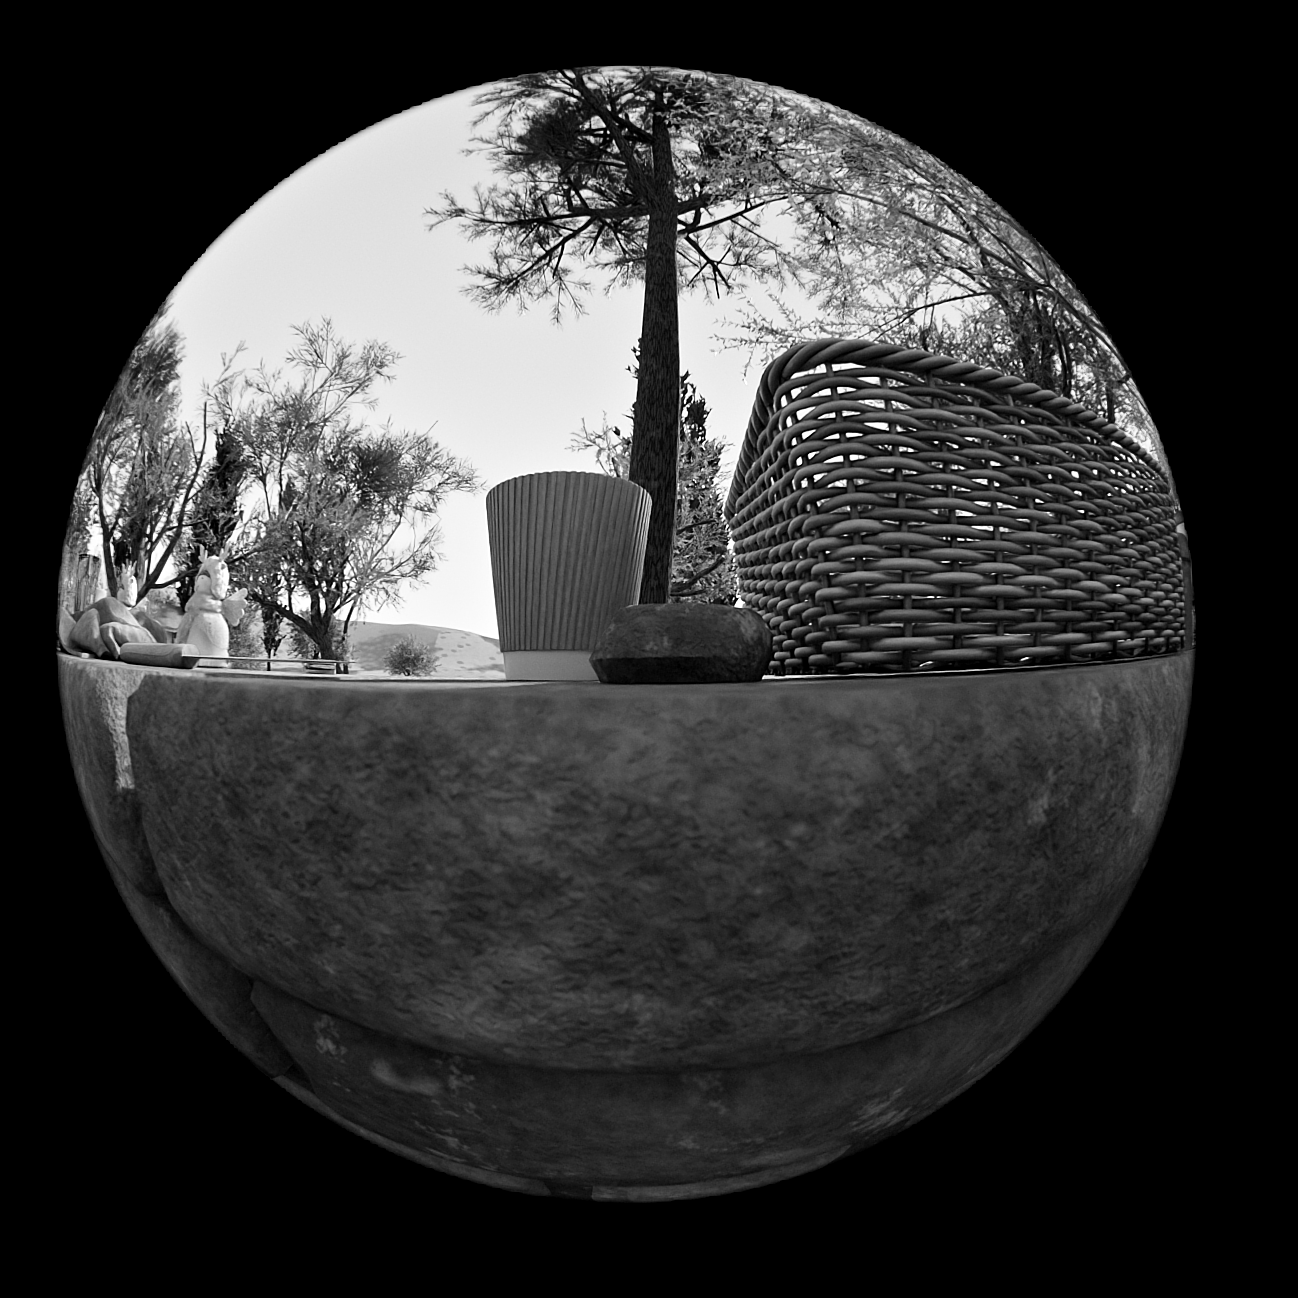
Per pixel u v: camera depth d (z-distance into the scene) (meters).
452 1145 0.071
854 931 0.061
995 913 0.059
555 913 0.062
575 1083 0.084
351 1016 0.064
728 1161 0.069
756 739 0.067
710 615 0.168
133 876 0.064
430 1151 0.069
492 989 0.062
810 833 0.062
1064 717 0.065
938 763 0.063
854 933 0.061
